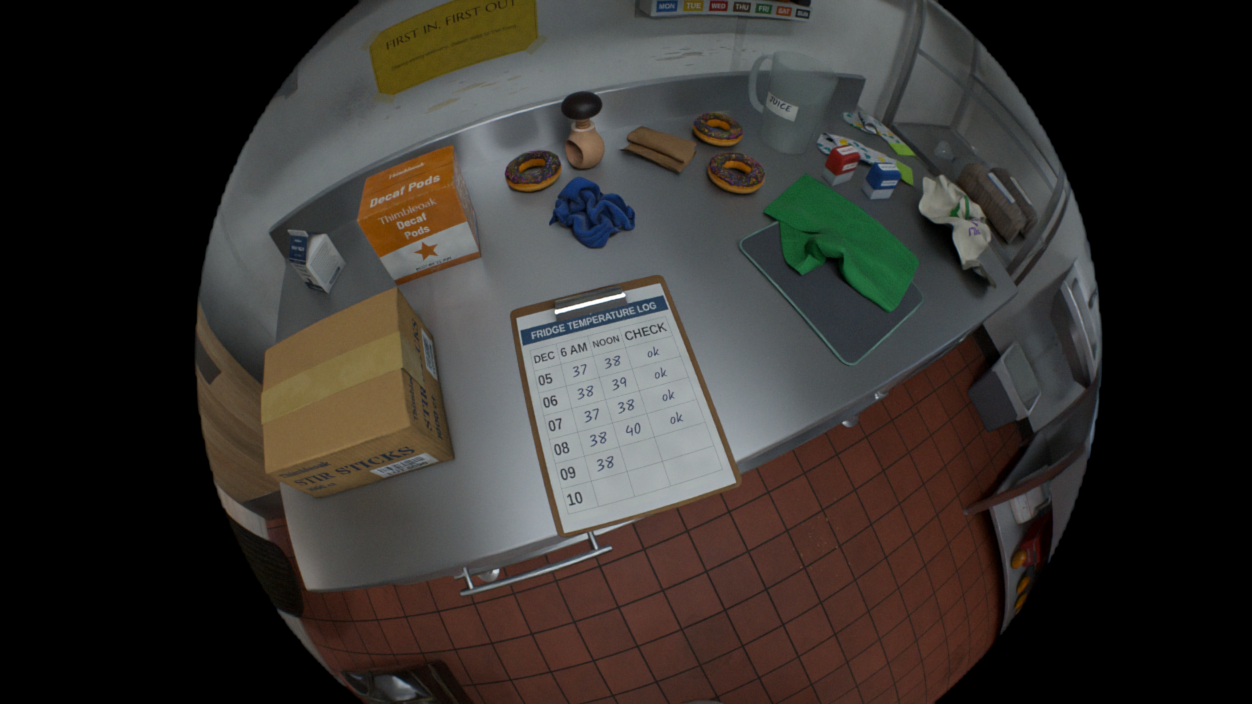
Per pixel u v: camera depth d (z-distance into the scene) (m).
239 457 0.695
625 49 0.676
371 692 0.583
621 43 0.660
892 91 0.978
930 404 1.528
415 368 0.455
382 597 1.101
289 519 0.423
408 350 0.447
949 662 0.947
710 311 0.613
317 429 0.372
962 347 1.665
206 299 0.494
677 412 0.536
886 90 0.970
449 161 0.527
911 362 0.588
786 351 0.588
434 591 1.147
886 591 1.184
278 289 0.716
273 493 0.954
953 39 0.727
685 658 1.100
